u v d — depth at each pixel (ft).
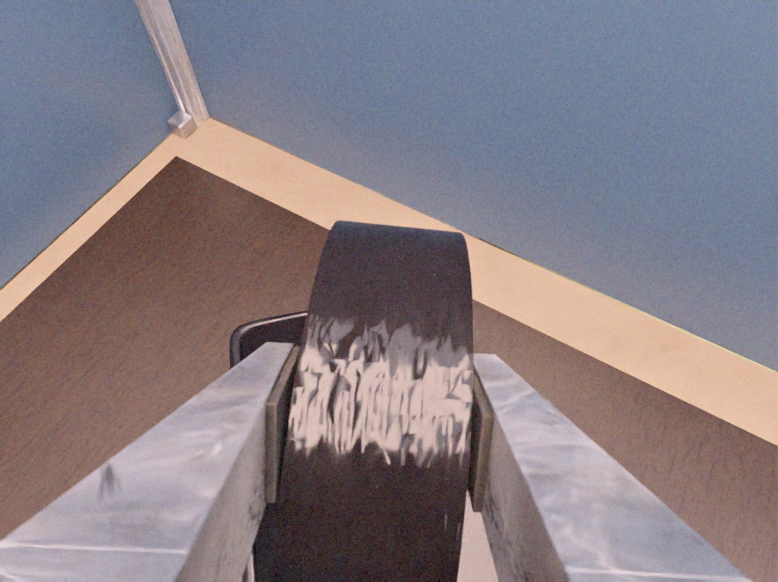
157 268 1.555
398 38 1.214
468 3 1.064
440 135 1.381
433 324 0.397
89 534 0.212
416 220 1.666
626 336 1.476
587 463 0.286
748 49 0.881
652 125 1.066
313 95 1.512
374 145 1.545
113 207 1.669
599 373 1.416
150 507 0.230
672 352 1.455
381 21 1.202
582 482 0.268
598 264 1.455
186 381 1.383
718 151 1.039
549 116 1.170
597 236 1.376
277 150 1.804
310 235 1.625
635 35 0.952
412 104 1.347
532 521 0.253
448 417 0.366
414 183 1.587
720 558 0.221
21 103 1.338
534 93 1.145
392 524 0.356
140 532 0.215
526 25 1.038
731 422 1.360
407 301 0.409
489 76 1.169
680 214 1.196
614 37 0.972
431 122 1.362
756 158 1.013
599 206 1.296
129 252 1.581
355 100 1.441
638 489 0.265
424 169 1.516
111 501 0.232
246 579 0.893
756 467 1.301
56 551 0.202
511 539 0.287
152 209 1.663
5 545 0.204
